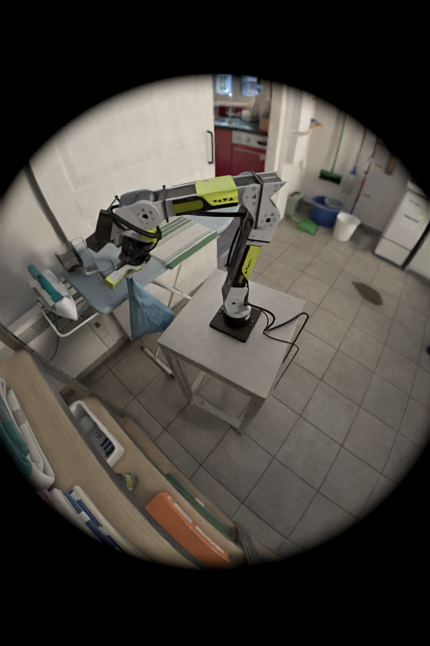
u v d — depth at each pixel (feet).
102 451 2.515
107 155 2.745
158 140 3.179
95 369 5.028
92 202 2.964
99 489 1.206
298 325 5.593
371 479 3.501
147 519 1.135
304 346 5.231
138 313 2.324
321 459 3.810
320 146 7.217
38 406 1.510
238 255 1.770
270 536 3.125
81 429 1.512
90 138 2.428
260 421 4.281
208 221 3.311
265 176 1.306
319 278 6.574
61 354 3.753
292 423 4.230
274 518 3.297
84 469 1.272
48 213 2.704
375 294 6.145
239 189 1.239
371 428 4.057
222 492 3.581
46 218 2.718
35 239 2.744
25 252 2.719
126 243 1.497
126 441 2.600
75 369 4.205
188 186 1.335
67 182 2.545
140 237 1.433
